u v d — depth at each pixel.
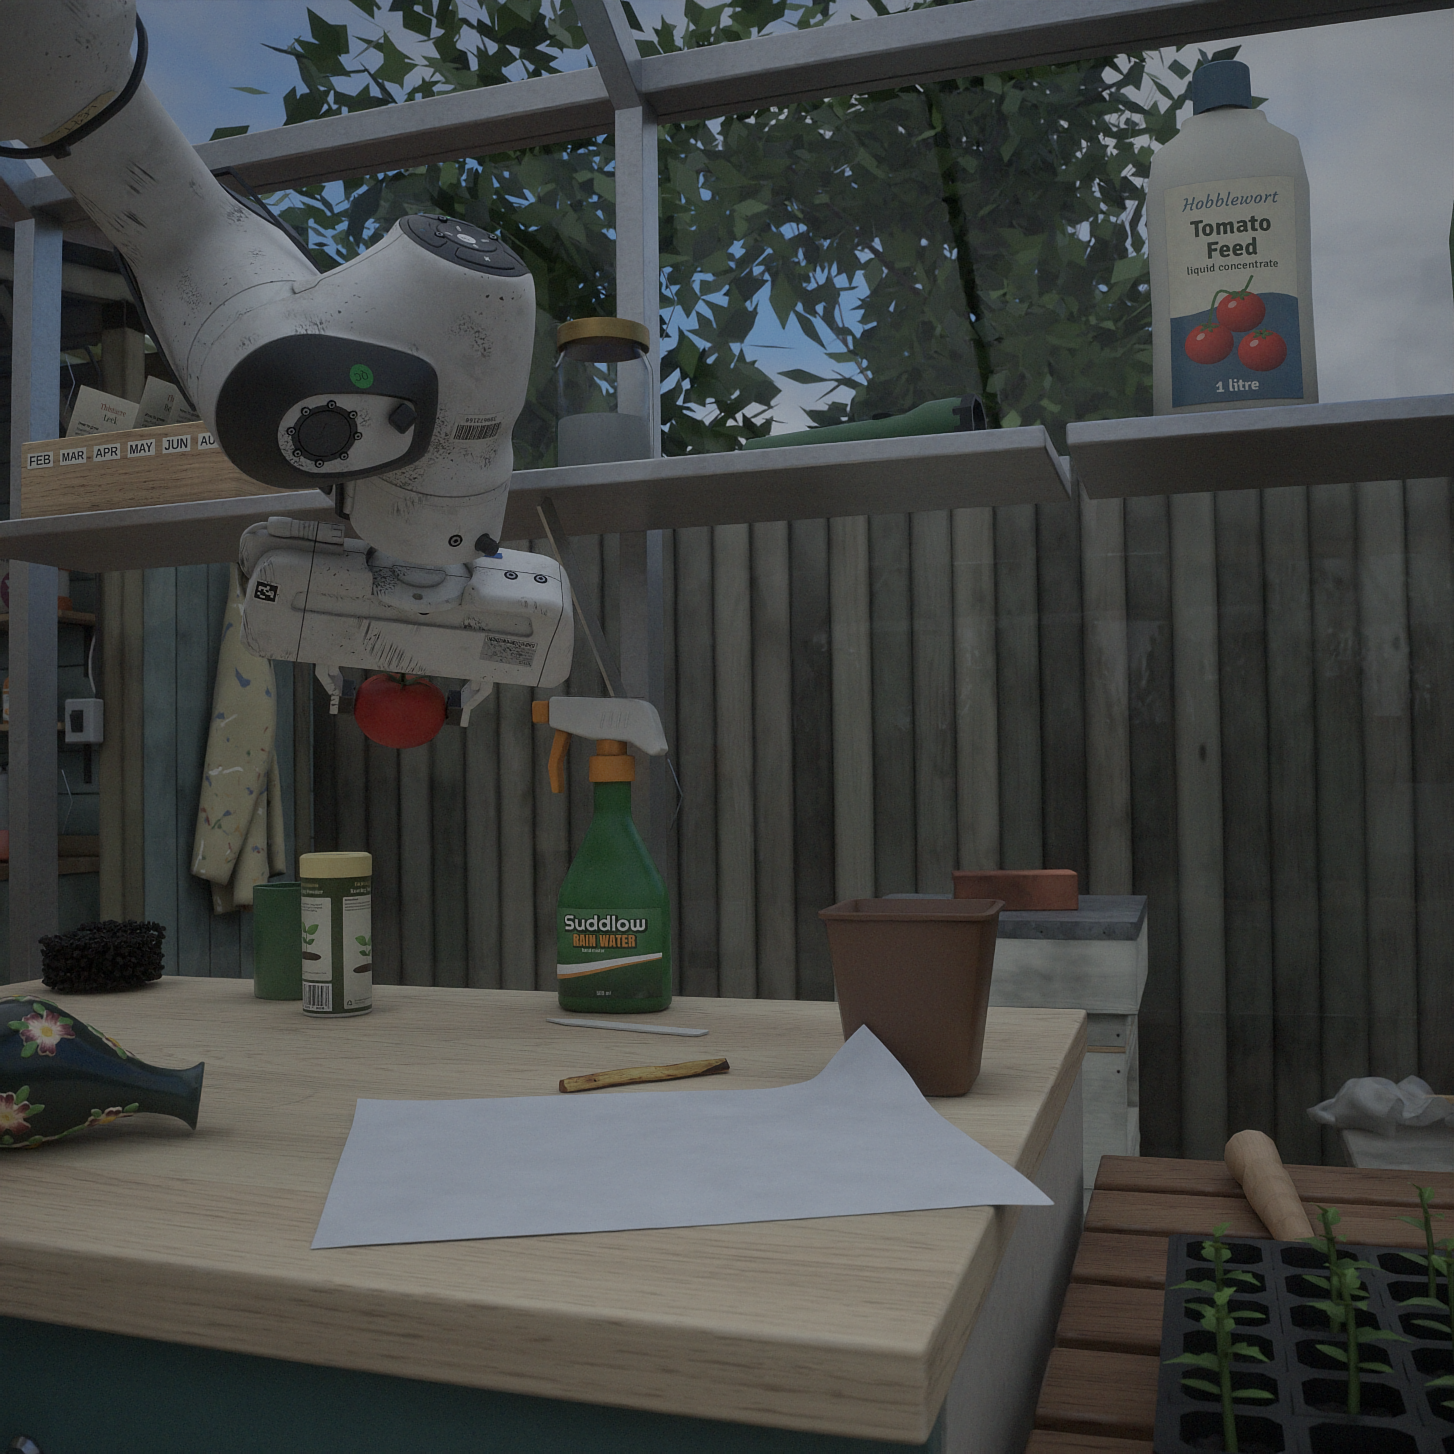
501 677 0.904
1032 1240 0.700
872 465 0.893
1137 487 0.971
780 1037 0.912
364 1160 0.622
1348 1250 0.630
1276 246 0.869
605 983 1.012
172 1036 0.937
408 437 0.733
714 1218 0.536
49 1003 0.661
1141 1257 0.777
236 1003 1.078
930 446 0.870
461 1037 0.927
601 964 1.013
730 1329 0.430
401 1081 0.792
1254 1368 0.508
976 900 0.800
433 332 0.720
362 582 0.844
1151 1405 0.592
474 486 0.789
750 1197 0.561
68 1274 0.506
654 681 1.132
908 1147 0.634
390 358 0.710
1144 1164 0.963
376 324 0.705
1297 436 0.824
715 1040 0.905
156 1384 0.541
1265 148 0.873
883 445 0.879
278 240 0.754
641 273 1.130
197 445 1.083
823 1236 0.515
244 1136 0.669
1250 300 0.871
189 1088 0.665
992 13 1.048
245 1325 0.482
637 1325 0.438
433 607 0.848
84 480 1.117
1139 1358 0.641
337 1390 0.516
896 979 0.733
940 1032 0.729
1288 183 0.870
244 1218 0.542
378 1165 0.613
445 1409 0.503
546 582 0.876
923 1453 0.450
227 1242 0.513
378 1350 0.466
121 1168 0.613
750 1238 0.514
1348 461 0.892
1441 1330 0.551
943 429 0.926
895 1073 0.732
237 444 0.701
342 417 0.705
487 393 0.753
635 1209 0.547
